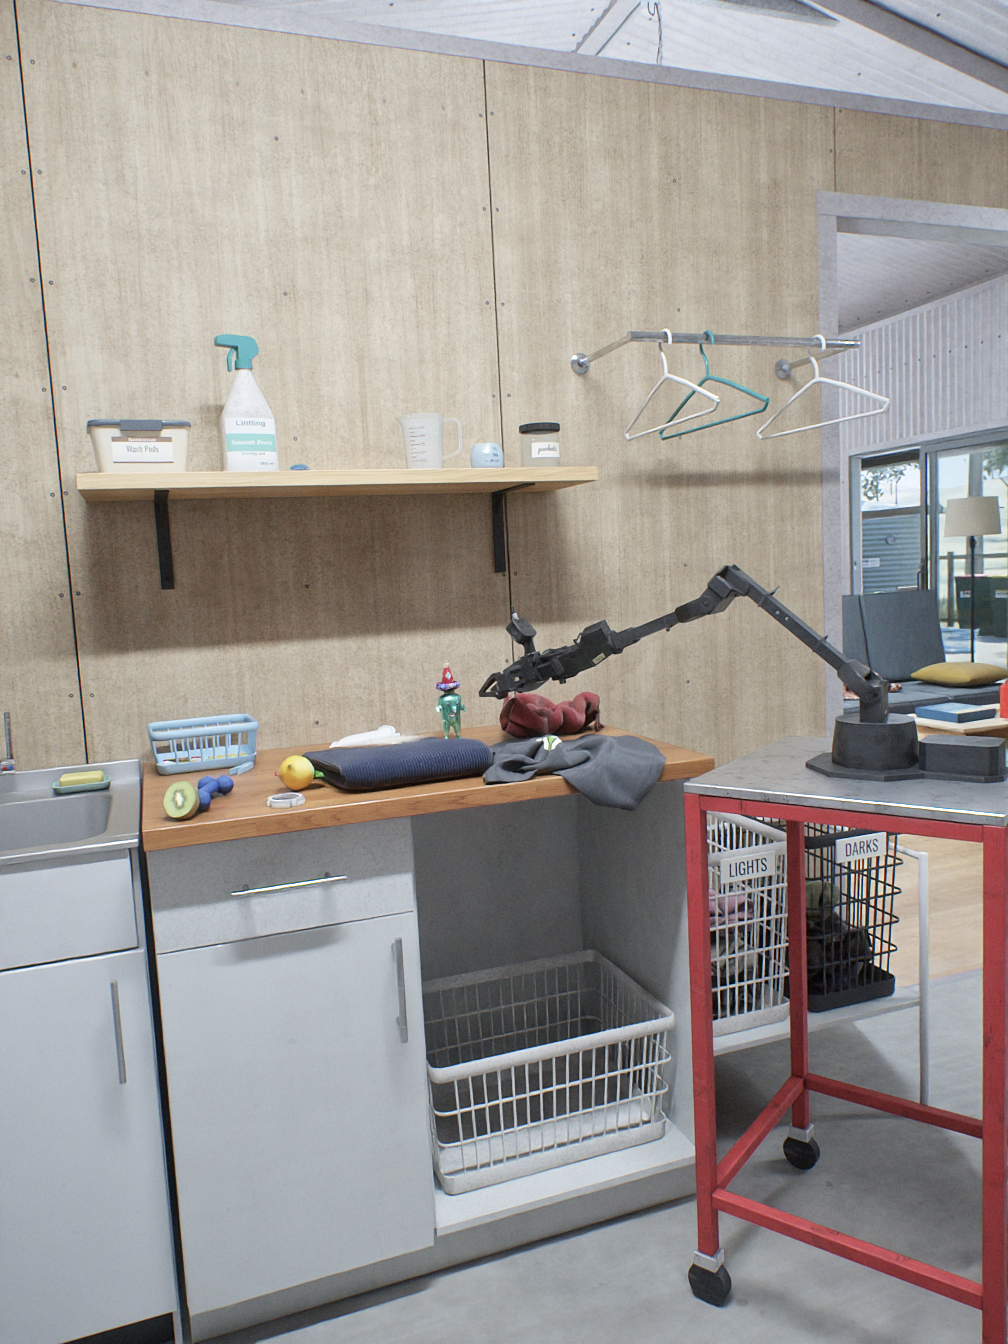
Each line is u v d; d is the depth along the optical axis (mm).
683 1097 1930
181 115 1914
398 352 2098
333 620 2097
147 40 1883
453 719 2036
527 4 4431
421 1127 1655
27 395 1863
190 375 1959
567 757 1687
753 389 2403
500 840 2251
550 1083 2156
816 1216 1854
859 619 6166
